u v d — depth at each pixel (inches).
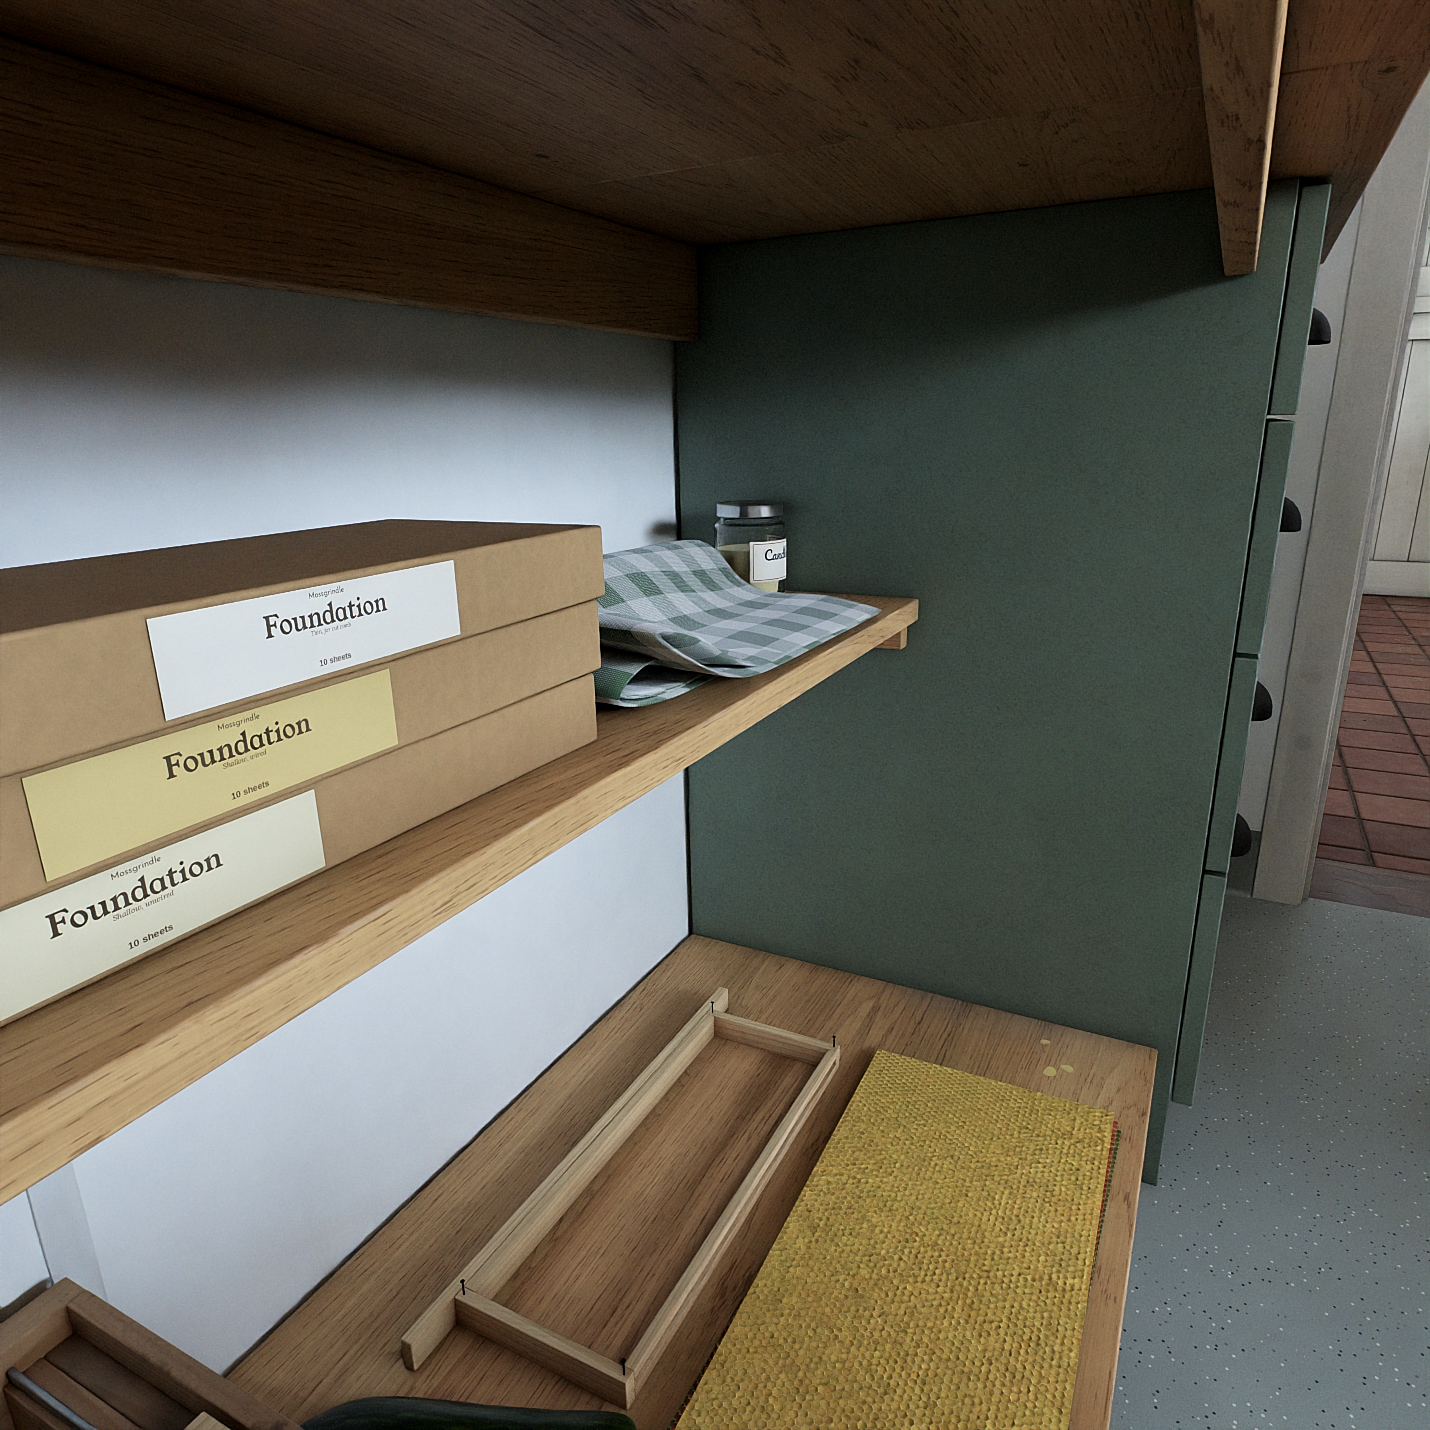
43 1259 19.41
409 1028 28.10
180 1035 10.44
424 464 25.99
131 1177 20.90
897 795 36.87
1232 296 27.75
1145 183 26.71
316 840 13.71
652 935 40.61
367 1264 26.48
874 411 33.36
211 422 20.46
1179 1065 34.67
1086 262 29.21
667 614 27.16
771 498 35.99
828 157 23.40
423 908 13.59
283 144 19.77
